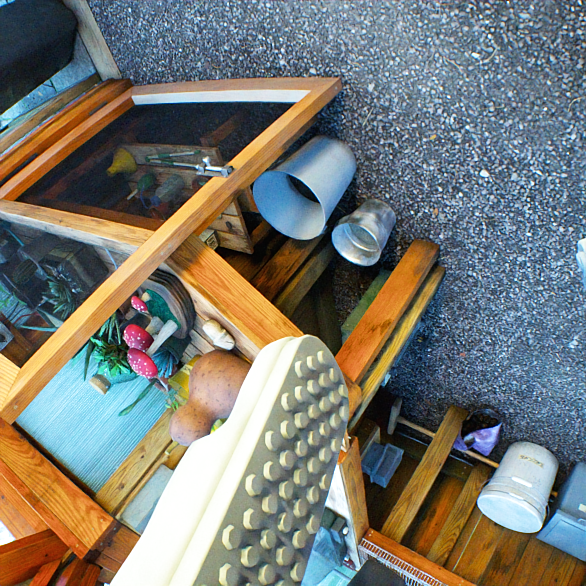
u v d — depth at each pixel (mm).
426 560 1646
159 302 1087
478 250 1329
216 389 1078
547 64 793
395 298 1343
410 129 1171
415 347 1903
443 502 2263
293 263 1579
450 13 846
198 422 1068
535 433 1767
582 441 1596
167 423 1449
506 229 1202
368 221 1378
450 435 1940
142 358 1068
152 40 1466
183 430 1060
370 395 1298
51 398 1793
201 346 1271
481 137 1049
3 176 1485
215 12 1225
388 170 1328
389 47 1016
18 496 1484
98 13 1487
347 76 1162
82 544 1262
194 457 70
